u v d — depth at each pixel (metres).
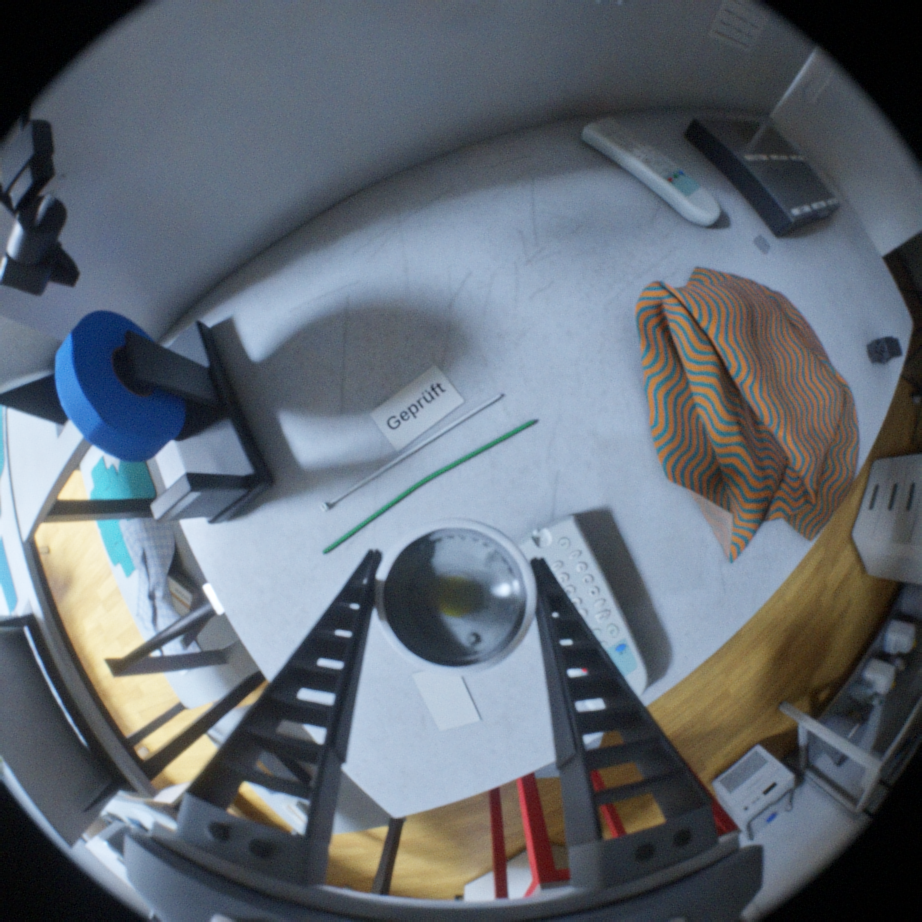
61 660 0.315
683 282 0.266
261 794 0.899
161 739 1.118
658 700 1.071
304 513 0.264
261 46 0.092
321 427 0.268
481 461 0.262
